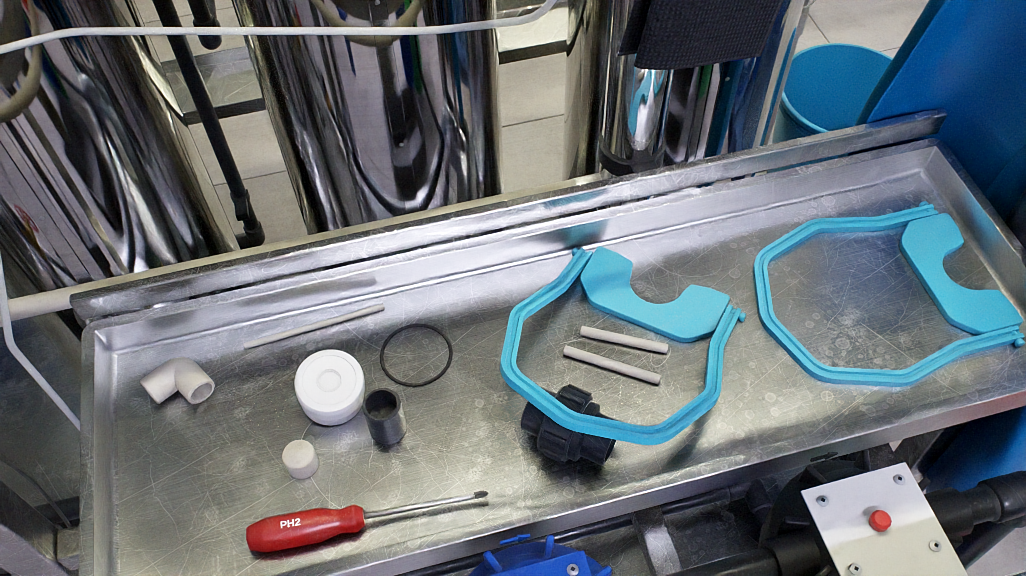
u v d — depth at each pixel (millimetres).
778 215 964
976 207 923
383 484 796
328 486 795
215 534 772
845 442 777
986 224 914
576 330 885
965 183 933
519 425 826
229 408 842
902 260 927
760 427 821
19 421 1489
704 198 933
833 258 930
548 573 651
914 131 959
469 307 903
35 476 1432
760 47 522
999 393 791
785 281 914
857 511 674
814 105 1870
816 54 1771
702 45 500
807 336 876
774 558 670
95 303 838
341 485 796
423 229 877
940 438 1157
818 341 873
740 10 494
